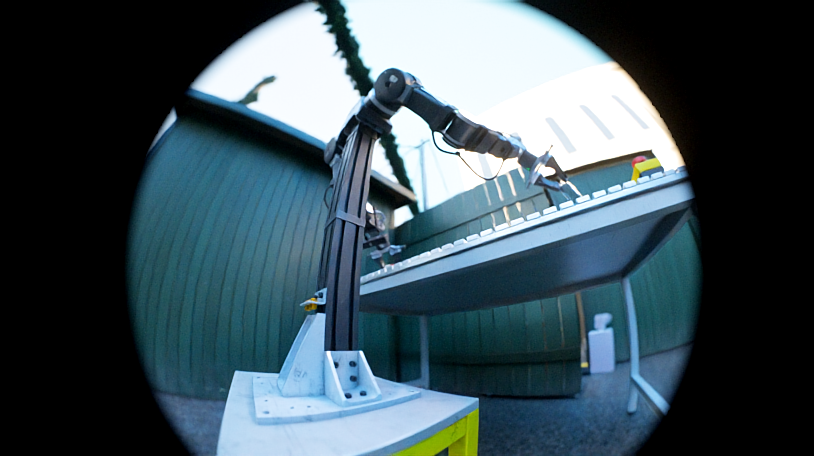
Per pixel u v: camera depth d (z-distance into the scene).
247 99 1.740
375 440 0.144
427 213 2.283
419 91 0.352
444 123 0.398
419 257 0.527
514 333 1.349
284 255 1.407
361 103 0.410
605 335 1.255
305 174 1.668
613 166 1.507
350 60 1.905
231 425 0.103
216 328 0.899
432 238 2.144
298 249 1.508
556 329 1.140
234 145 1.113
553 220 0.304
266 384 0.236
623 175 1.407
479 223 1.772
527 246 0.338
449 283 0.719
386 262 2.229
